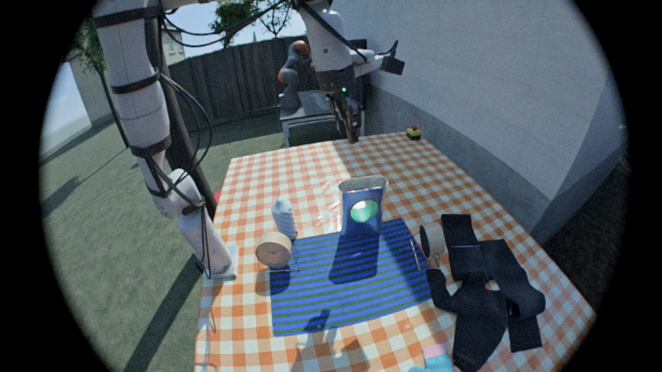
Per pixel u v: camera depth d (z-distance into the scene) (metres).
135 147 0.260
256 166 1.069
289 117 2.037
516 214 0.776
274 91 4.292
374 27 1.755
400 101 1.704
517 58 0.594
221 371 0.321
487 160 0.934
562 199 0.674
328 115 2.106
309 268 0.586
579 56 0.334
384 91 1.944
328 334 0.425
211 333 0.401
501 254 0.544
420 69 1.313
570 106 0.430
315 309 0.480
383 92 1.969
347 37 2.530
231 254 0.598
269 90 4.245
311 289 0.530
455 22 0.851
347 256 0.617
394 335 0.410
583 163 0.547
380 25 1.636
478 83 0.865
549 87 0.495
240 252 0.633
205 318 0.433
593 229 1.312
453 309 0.427
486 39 0.712
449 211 0.741
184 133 1.219
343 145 1.208
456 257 0.568
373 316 0.456
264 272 0.575
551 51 0.432
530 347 0.284
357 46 1.992
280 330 0.429
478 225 0.666
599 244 1.137
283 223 0.636
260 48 3.669
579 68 0.350
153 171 0.305
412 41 1.289
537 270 0.460
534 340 0.294
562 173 0.515
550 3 0.346
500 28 0.611
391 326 0.430
